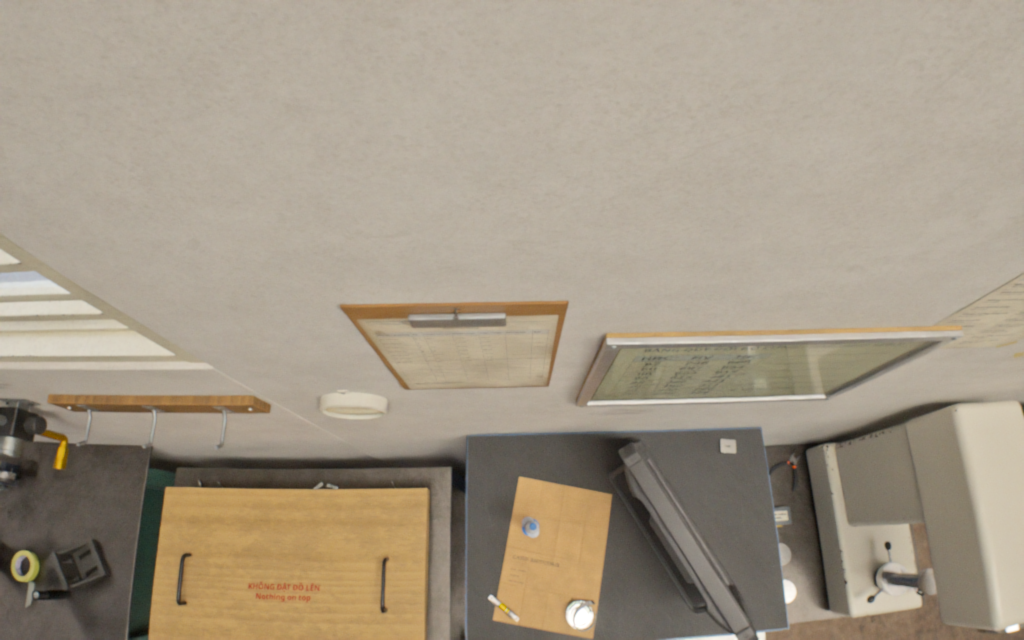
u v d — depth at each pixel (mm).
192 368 726
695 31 246
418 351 663
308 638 1157
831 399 1023
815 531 1504
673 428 1258
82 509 1292
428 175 344
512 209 383
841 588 1358
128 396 857
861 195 374
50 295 680
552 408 1015
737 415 1134
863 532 1381
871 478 1290
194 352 659
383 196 364
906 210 392
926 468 1090
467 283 495
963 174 348
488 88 277
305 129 300
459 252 440
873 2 226
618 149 325
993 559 903
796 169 346
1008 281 519
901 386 948
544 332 611
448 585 1306
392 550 1233
